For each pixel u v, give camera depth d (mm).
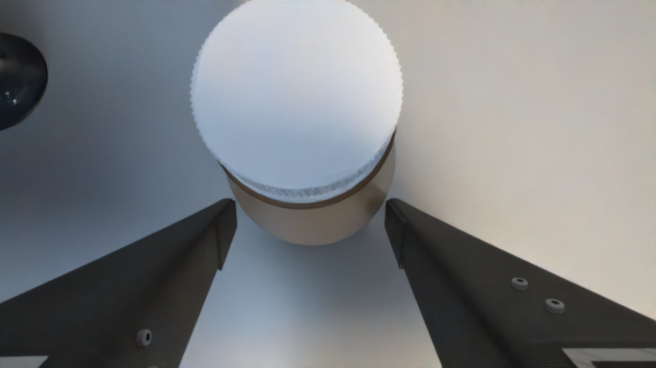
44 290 66
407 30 260
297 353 226
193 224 102
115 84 256
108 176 246
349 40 68
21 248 239
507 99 250
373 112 65
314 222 97
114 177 245
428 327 88
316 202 79
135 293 66
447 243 89
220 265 111
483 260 80
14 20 265
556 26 258
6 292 234
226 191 243
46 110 254
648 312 227
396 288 231
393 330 227
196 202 242
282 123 65
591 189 239
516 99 250
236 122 65
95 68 258
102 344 53
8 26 264
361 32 68
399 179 242
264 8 69
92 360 50
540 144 245
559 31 258
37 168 247
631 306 228
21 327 55
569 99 250
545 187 240
